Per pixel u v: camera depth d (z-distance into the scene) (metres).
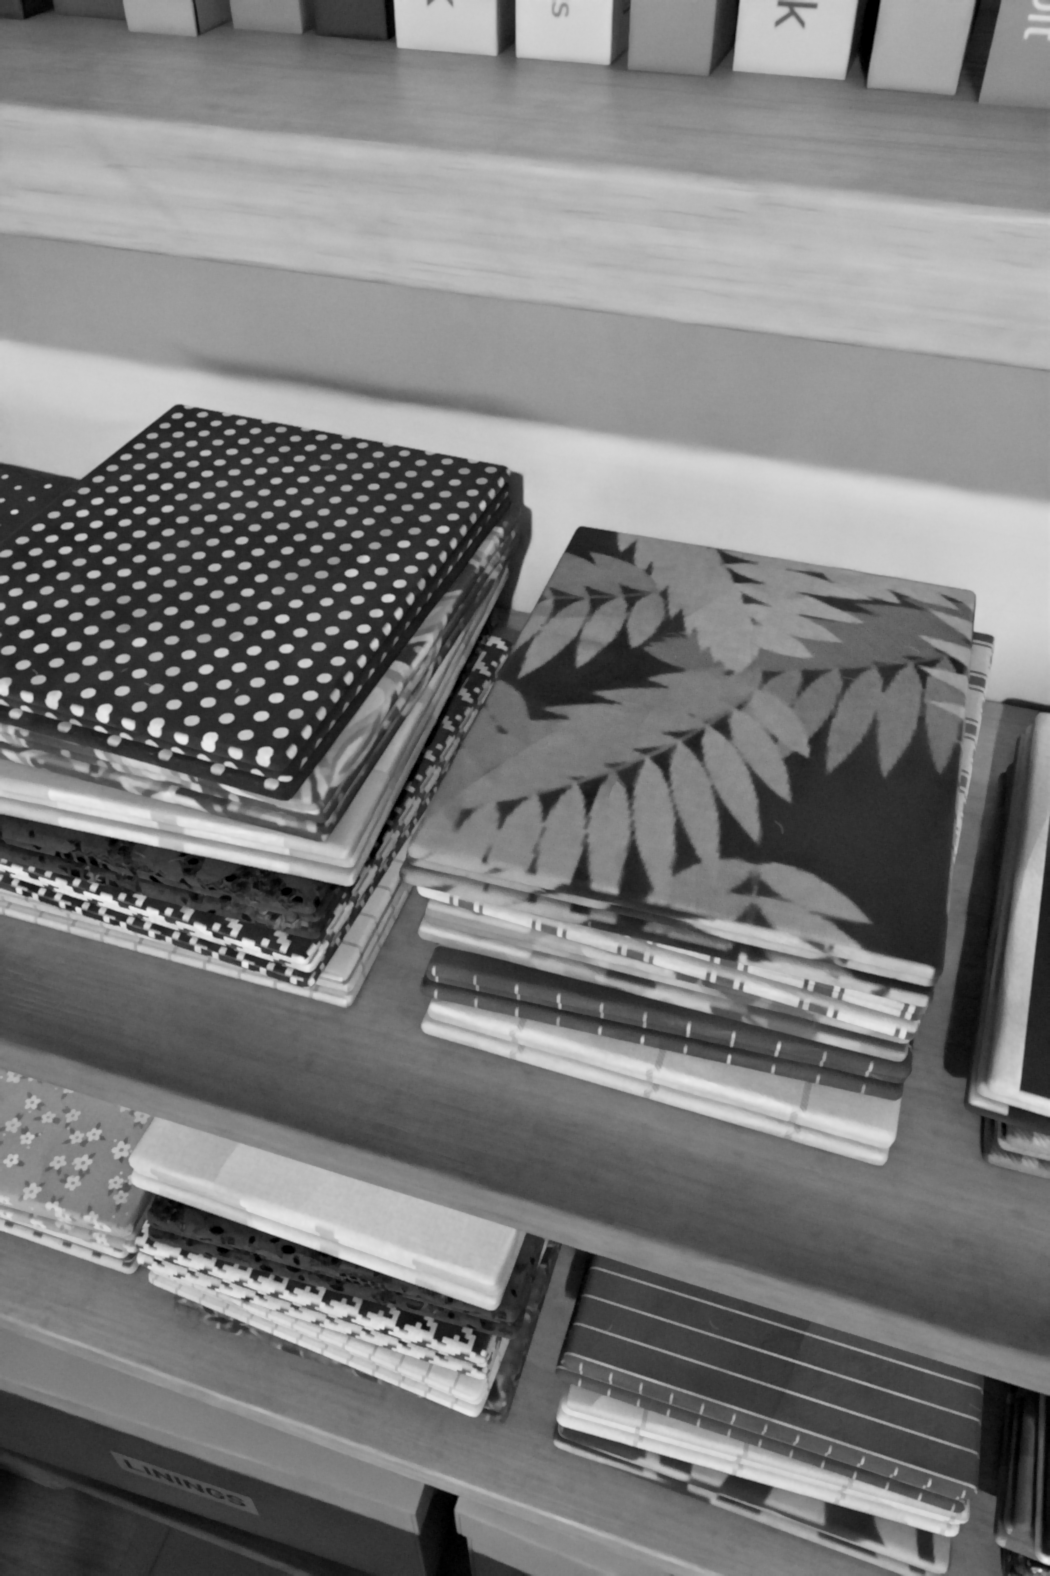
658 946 0.397
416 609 0.459
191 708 0.403
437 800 0.400
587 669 0.450
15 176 0.212
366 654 0.426
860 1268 0.389
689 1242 0.396
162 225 0.210
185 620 0.438
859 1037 0.397
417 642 0.462
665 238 0.185
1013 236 0.170
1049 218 0.168
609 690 0.441
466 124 0.197
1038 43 0.197
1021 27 0.197
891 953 0.355
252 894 0.451
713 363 0.528
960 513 0.538
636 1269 0.626
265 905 0.432
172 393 0.628
